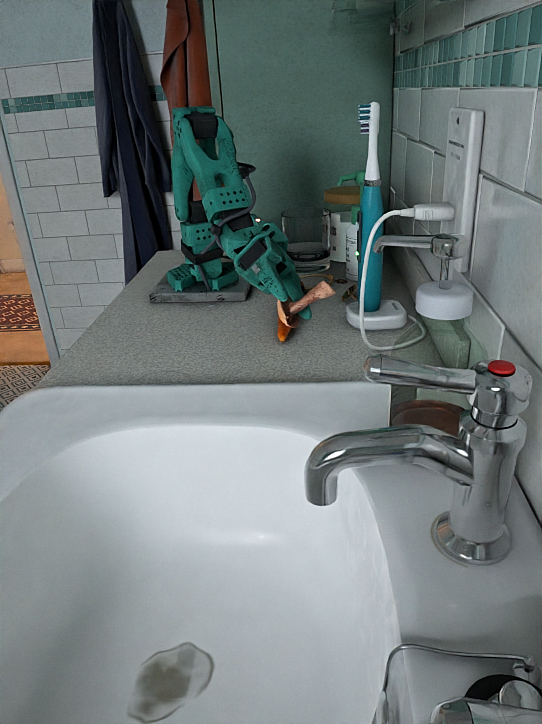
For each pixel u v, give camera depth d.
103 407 0.520
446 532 0.340
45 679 0.407
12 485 0.424
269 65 0.928
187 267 0.830
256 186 1.027
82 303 2.292
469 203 0.476
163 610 0.469
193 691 0.402
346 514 0.437
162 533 0.515
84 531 0.488
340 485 0.443
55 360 2.426
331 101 0.949
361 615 0.394
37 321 2.999
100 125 1.820
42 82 1.895
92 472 0.487
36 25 1.815
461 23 0.503
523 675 0.257
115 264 2.201
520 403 0.281
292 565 0.489
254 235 0.582
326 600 0.451
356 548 0.419
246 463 0.497
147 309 0.766
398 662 0.289
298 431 0.472
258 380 0.561
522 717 0.123
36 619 0.429
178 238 2.133
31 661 0.410
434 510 0.371
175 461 0.503
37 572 0.441
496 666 0.266
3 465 0.445
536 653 0.271
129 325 0.716
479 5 0.446
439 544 0.343
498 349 0.434
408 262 0.767
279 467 0.490
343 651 0.406
